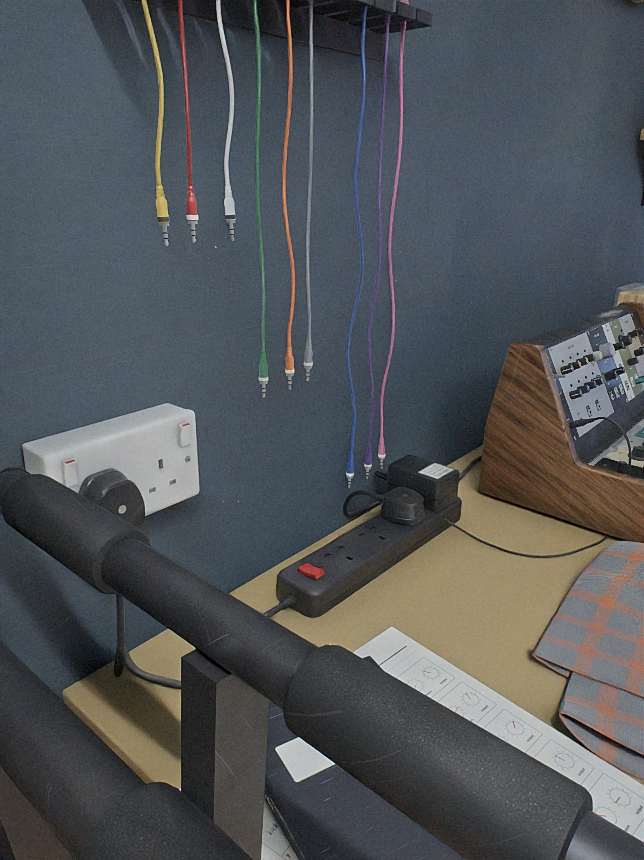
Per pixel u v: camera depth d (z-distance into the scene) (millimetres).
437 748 189
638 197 1527
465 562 783
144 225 552
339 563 721
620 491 811
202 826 167
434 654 623
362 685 211
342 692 210
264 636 240
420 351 946
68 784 181
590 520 847
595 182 1301
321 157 694
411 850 427
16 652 558
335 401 818
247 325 671
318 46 652
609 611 683
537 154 1077
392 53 740
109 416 572
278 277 688
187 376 627
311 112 592
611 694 574
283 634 241
